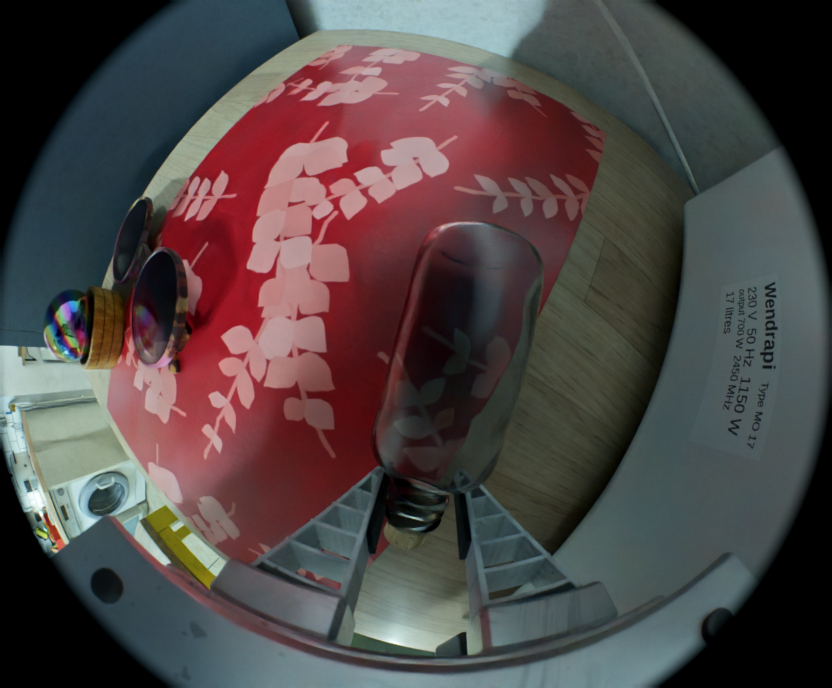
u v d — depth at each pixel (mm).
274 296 93
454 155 95
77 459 377
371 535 53
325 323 92
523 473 92
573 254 95
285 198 96
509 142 96
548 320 94
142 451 92
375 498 67
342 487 91
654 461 59
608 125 98
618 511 61
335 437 92
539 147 96
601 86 90
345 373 93
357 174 95
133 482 802
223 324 94
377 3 79
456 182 95
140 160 91
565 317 94
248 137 99
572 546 69
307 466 92
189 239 96
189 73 67
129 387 94
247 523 90
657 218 95
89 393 679
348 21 105
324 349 92
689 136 66
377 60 100
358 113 97
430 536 91
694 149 71
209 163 99
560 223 94
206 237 96
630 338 93
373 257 93
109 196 81
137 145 78
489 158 96
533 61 104
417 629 88
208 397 93
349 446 92
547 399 93
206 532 89
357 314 93
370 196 94
